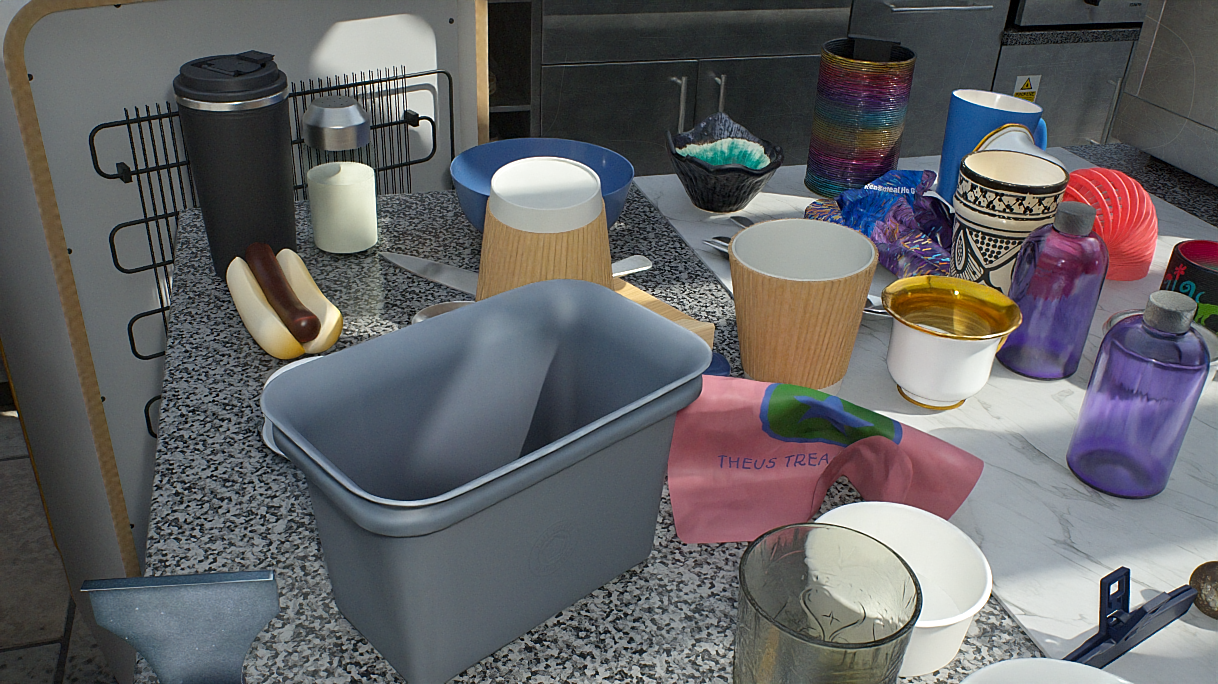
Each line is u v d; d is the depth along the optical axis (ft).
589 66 7.509
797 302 2.344
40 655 5.705
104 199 3.802
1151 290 3.167
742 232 2.527
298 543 2.050
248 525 2.090
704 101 7.900
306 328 2.498
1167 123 3.984
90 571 5.137
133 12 3.609
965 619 1.748
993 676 1.501
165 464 2.249
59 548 5.863
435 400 1.898
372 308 2.888
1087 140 9.129
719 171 3.291
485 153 3.396
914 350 2.457
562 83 7.511
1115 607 1.825
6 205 4.011
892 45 3.667
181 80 2.715
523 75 7.639
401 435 1.867
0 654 5.698
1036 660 1.516
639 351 1.942
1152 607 1.734
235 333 2.740
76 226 3.779
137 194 3.870
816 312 2.358
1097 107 8.989
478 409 1.970
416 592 1.598
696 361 1.830
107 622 1.231
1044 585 2.020
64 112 3.600
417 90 4.433
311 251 3.183
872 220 3.365
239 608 1.247
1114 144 4.388
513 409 2.030
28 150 3.449
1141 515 2.220
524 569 1.758
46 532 6.559
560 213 2.216
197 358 2.626
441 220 3.424
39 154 3.475
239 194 2.807
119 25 3.598
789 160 8.360
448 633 1.690
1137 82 4.100
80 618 5.951
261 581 1.233
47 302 3.923
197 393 2.490
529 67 7.437
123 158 3.786
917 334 2.426
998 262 2.859
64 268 3.676
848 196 3.453
